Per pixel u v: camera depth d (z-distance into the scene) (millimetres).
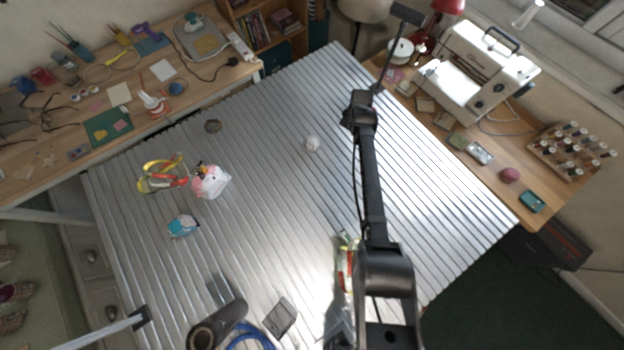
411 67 1209
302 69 1068
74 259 1295
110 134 1070
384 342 278
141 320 701
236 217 823
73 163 1021
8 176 999
